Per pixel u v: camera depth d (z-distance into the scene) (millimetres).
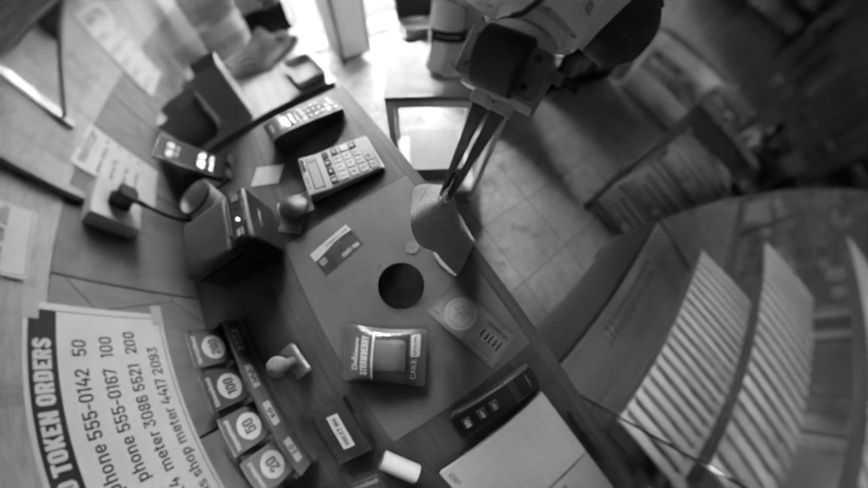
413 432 269
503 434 263
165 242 286
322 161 390
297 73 524
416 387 290
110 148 195
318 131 432
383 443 261
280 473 194
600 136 1569
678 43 1121
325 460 245
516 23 114
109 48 176
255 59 514
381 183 398
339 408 262
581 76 1649
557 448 253
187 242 249
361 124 450
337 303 324
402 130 1434
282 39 592
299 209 351
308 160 383
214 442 189
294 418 263
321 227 364
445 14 449
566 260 1171
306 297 326
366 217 373
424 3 1758
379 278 338
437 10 446
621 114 1746
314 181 366
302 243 353
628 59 154
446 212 241
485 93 166
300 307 320
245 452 183
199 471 143
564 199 1310
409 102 594
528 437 261
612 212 1141
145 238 242
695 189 659
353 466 246
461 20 470
